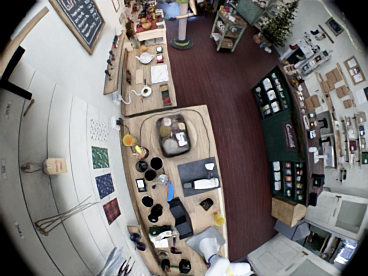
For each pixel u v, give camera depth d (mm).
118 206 552
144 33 1229
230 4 2620
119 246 395
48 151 197
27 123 116
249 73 2060
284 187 1449
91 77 469
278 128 1513
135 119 901
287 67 1027
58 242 114
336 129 1118
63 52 216
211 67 2003
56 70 211
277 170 1657
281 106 1460
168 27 2111
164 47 1060
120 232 465
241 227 1699
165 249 785
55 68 203
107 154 582
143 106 968
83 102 399
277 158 1616
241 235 1677
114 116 768
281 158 1518
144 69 1011
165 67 1013
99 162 490
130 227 551
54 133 230
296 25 1133
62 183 232
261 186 1808
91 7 235
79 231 221
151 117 911
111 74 603
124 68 947
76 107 351
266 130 1824
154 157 870
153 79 990
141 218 804
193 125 924
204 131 924
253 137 1895
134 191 838
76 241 183
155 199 842
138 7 1014
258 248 1614
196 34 2118
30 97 113
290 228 1277
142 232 546
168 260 751
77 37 256
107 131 618
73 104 331
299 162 1231
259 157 1863
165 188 857
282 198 1553
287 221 1245
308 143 981
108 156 590
